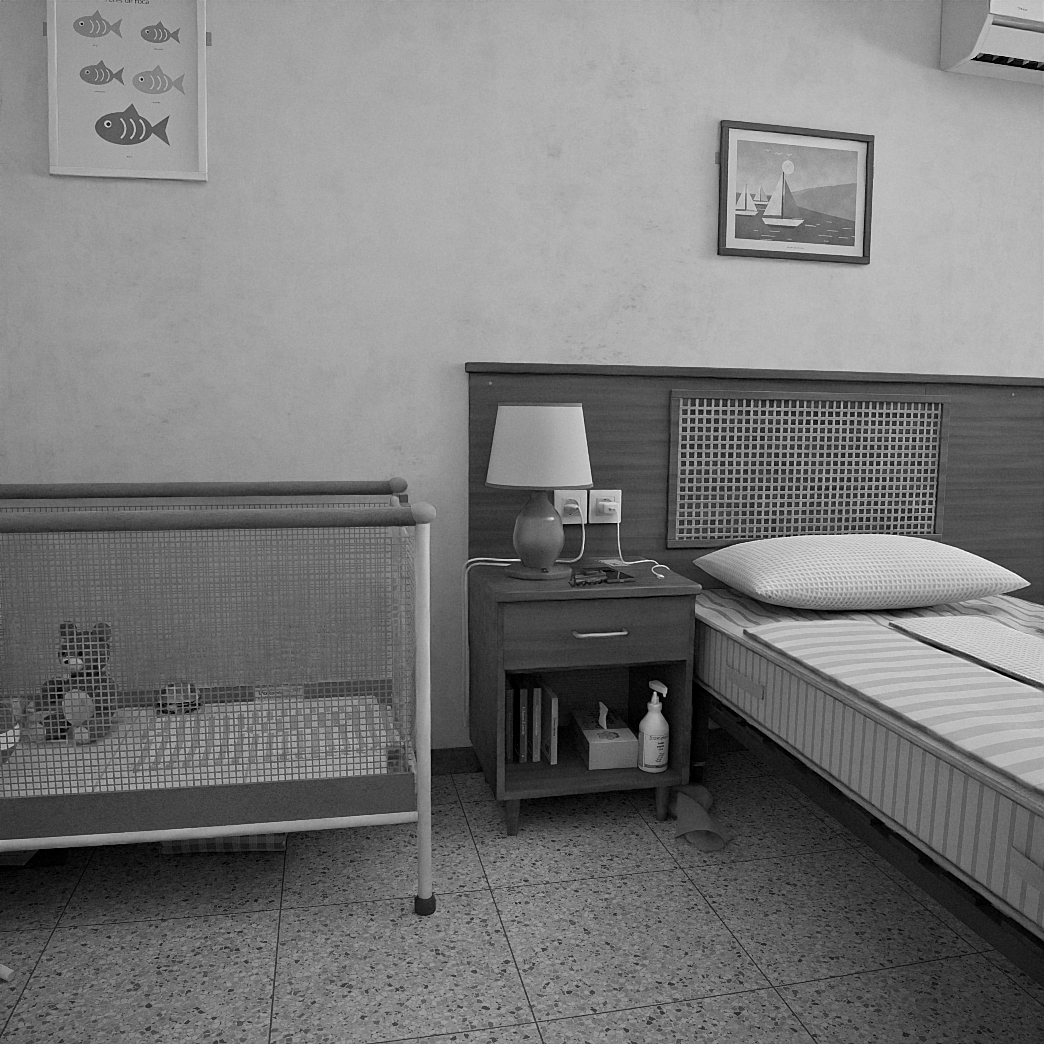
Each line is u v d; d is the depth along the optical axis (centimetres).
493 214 214.7
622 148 219.4
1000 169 242.7
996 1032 131.5
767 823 202.8
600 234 220.9
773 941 156.6
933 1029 132.7
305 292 207.7
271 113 201.1
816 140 229.1
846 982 144.6
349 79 203.7
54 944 151.7
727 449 232.7
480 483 220.0
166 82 194.7
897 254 239.0
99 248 196.9
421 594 157.3
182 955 150.0
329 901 168.4
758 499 236.6
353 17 202.2
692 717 242.9
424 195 210.7
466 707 216.6
